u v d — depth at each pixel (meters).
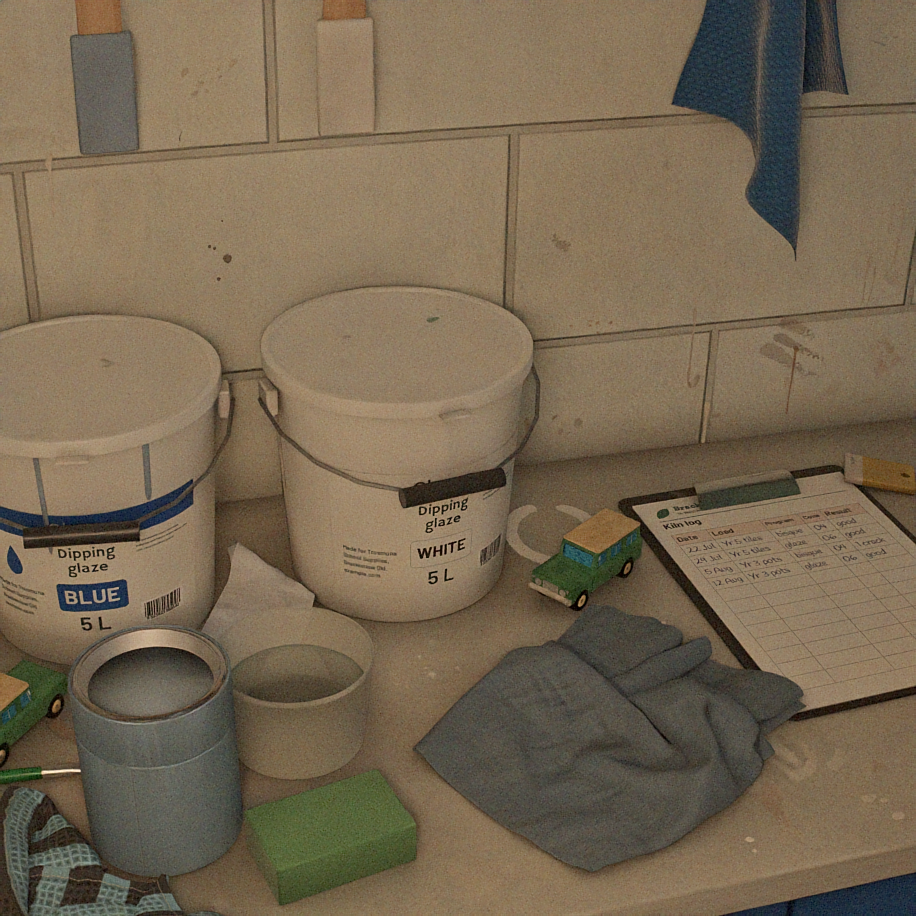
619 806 1.028
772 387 1.469
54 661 1.152
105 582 1.111
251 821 0.969
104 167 1.189
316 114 1.216
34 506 1.072
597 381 1.411
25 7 1.113
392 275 1.303
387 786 1.001
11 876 0.905
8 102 1.144
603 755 1.057
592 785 1.047
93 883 0.930
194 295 1.263
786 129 1.229
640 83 1.278
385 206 1.271
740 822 1.024
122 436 1.048
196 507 1.141
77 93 1.106
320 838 0.957
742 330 1.427
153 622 1.150
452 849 0.997
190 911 0.943
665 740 1.080
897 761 1.080
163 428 1.066
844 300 1.442
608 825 1.010
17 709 1.054
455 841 1.003
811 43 1.264
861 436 1.493
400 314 1.229
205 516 1.161
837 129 1.351
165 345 1.172
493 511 1.201
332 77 1.154
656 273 1.373
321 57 1.144
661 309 1.392
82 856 0.944
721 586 1.256
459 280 1.323
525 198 1.302
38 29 1.123
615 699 1.087
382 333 1.198
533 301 1.352
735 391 1.459
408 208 1.277
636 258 1.359
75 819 1.009
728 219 1.366
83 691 0.929
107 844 0.962
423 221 1.287
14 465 1.055
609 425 1.439
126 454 1.063
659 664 1.134
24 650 1.162
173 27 1.151
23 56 1.130
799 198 1.265
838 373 1.482
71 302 1.236
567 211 1.319
